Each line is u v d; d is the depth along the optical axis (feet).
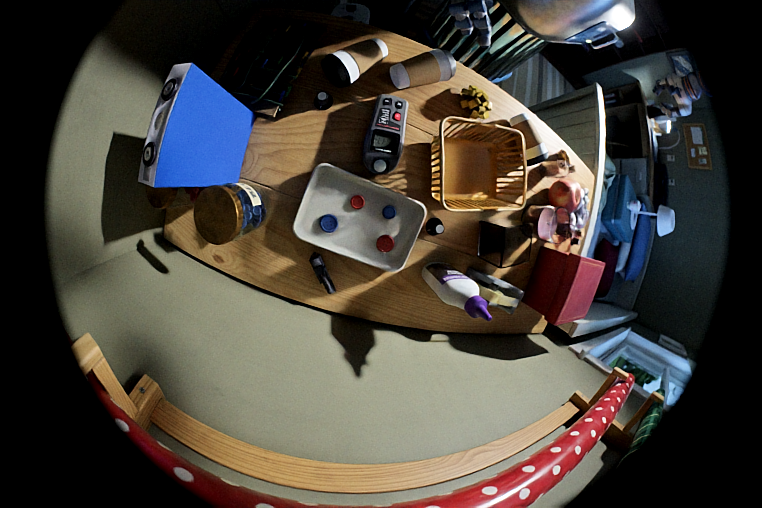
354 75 0.932
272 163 1.035
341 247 1.142
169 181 0.453
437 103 1.169
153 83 0.450
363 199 1.127
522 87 4.011
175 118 0.394
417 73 0.964
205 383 0.358
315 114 1.049
